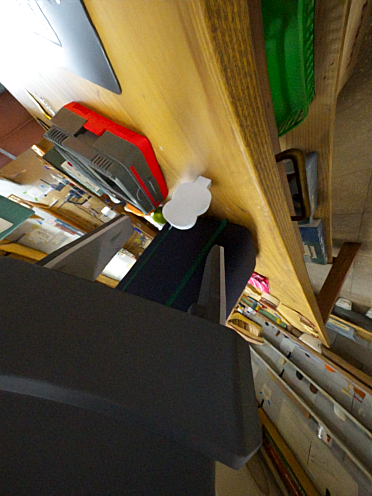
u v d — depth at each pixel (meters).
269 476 1.563
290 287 0.285
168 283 0.180
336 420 1.501
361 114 0.493
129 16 0.079
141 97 0.112
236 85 0.079
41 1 0.105
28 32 0.136
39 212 1.697
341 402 1.463
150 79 0.096
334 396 1.499
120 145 0.146
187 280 0.164
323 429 1.454
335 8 0.307
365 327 1.673
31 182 1.622
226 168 0.117
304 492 1.343
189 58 0.075
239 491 1.269
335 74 0.350
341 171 0.633
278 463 1.469
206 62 0.072
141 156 0.149
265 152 0.107
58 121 0.169
